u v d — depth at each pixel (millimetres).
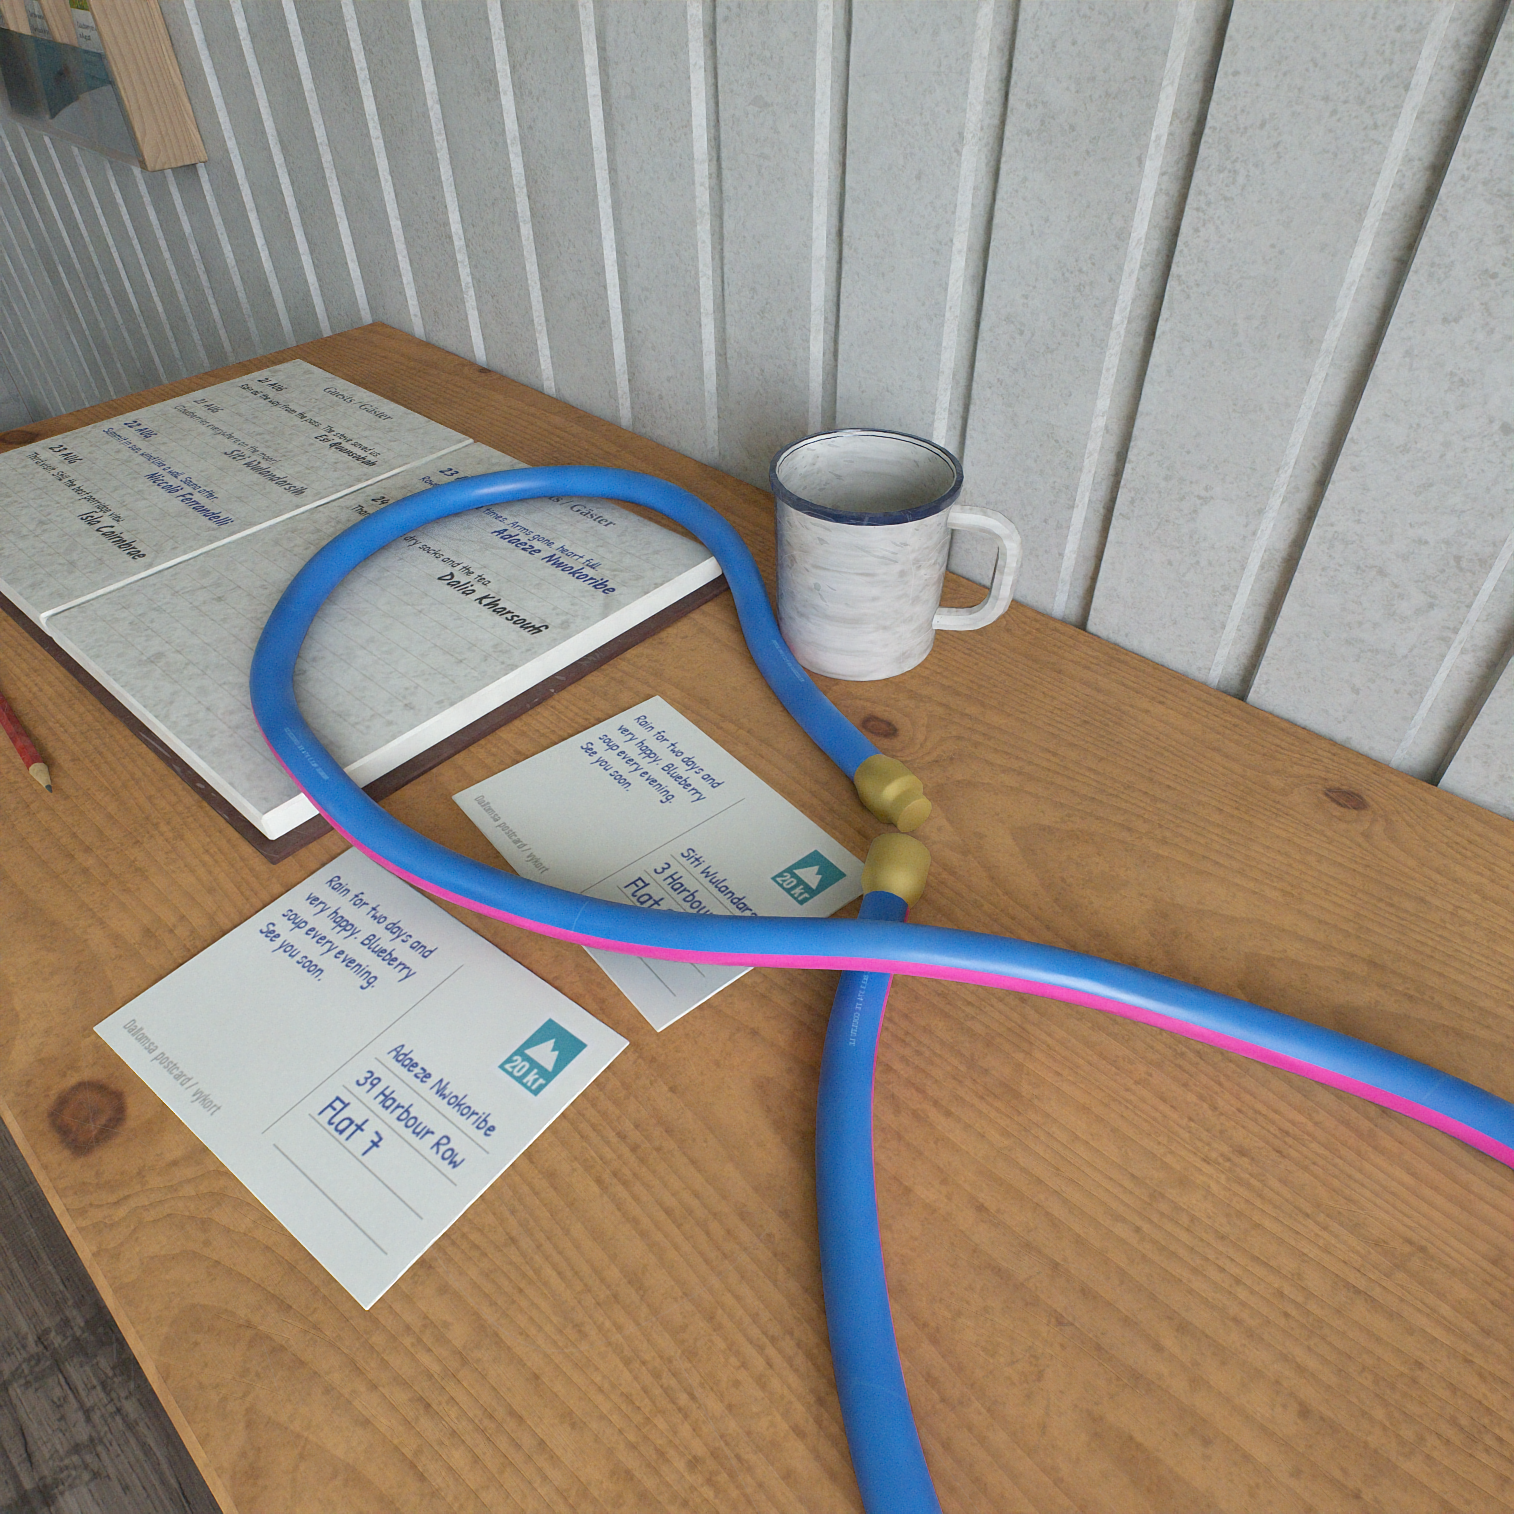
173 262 1122
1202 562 469
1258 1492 251
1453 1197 305
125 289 1269
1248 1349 275
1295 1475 253
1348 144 355
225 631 494
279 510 583
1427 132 344
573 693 486
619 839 413
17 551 551
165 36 879
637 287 636
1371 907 388
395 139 733
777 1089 333
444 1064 338
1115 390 464
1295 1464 255
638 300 641
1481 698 419
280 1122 323
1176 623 493
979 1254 294
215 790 432
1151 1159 314
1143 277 432
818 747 457
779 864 403
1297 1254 293
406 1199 305
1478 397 365
